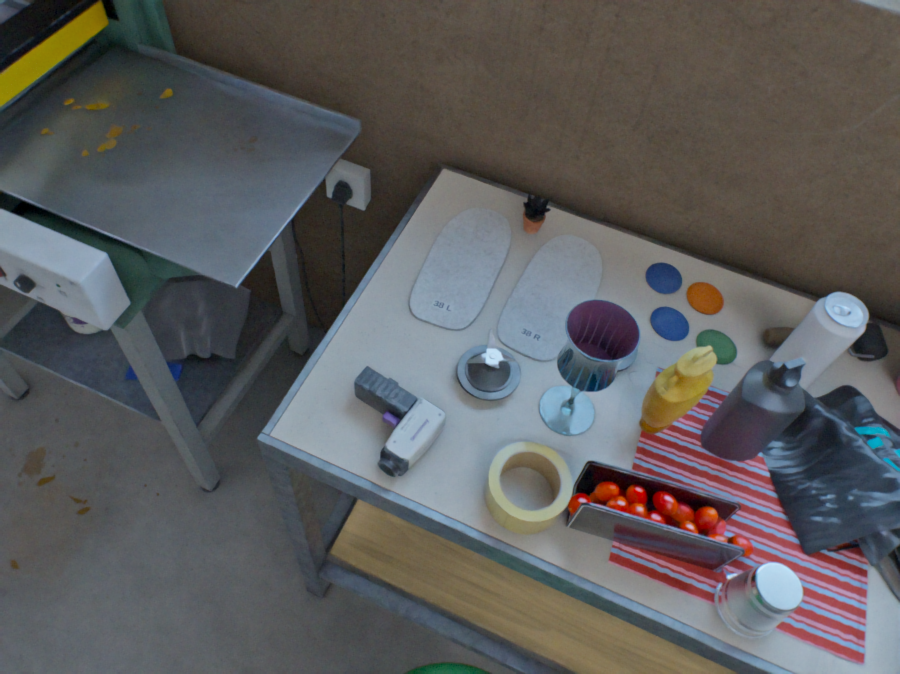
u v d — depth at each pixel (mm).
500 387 982
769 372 844
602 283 1128
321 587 1492
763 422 871
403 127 1264
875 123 921
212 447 1735
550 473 913
